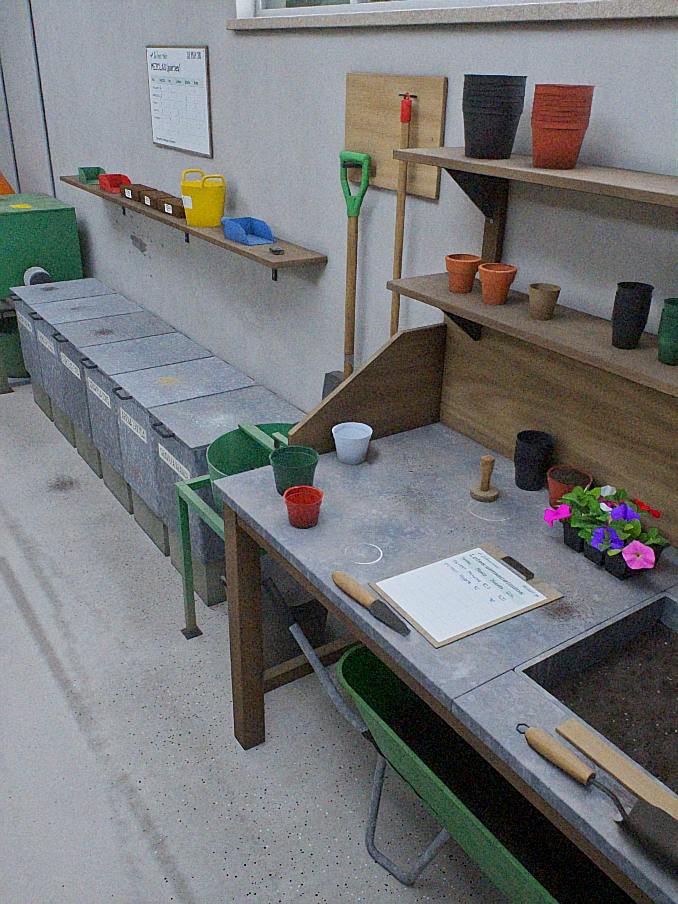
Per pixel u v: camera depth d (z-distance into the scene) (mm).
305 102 2589
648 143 1623
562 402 1942
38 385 4474
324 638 2818
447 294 1962
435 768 1848
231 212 3190
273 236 2959
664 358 1531
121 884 1964
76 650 2730
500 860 1483
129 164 3968
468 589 1604
